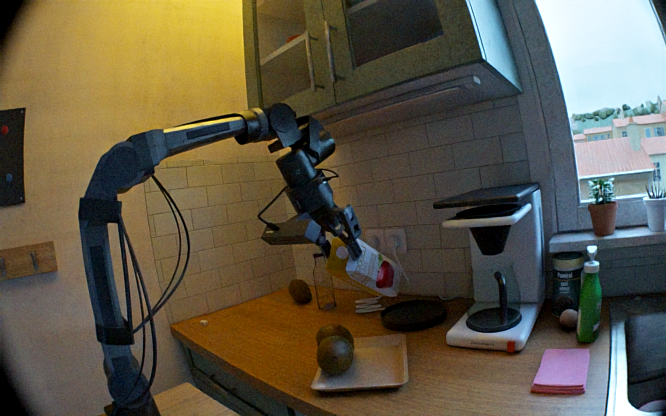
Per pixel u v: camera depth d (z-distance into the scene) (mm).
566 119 722
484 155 895
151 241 1018
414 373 599
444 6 552
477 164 912
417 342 737
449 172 973
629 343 518
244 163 1329
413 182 1058
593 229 660
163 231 1054
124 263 350
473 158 918
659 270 567
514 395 443
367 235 1186
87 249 331
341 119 856
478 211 730
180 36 1120
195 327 996
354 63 713
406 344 737
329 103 769
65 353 717
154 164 391
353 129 1105
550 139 756
